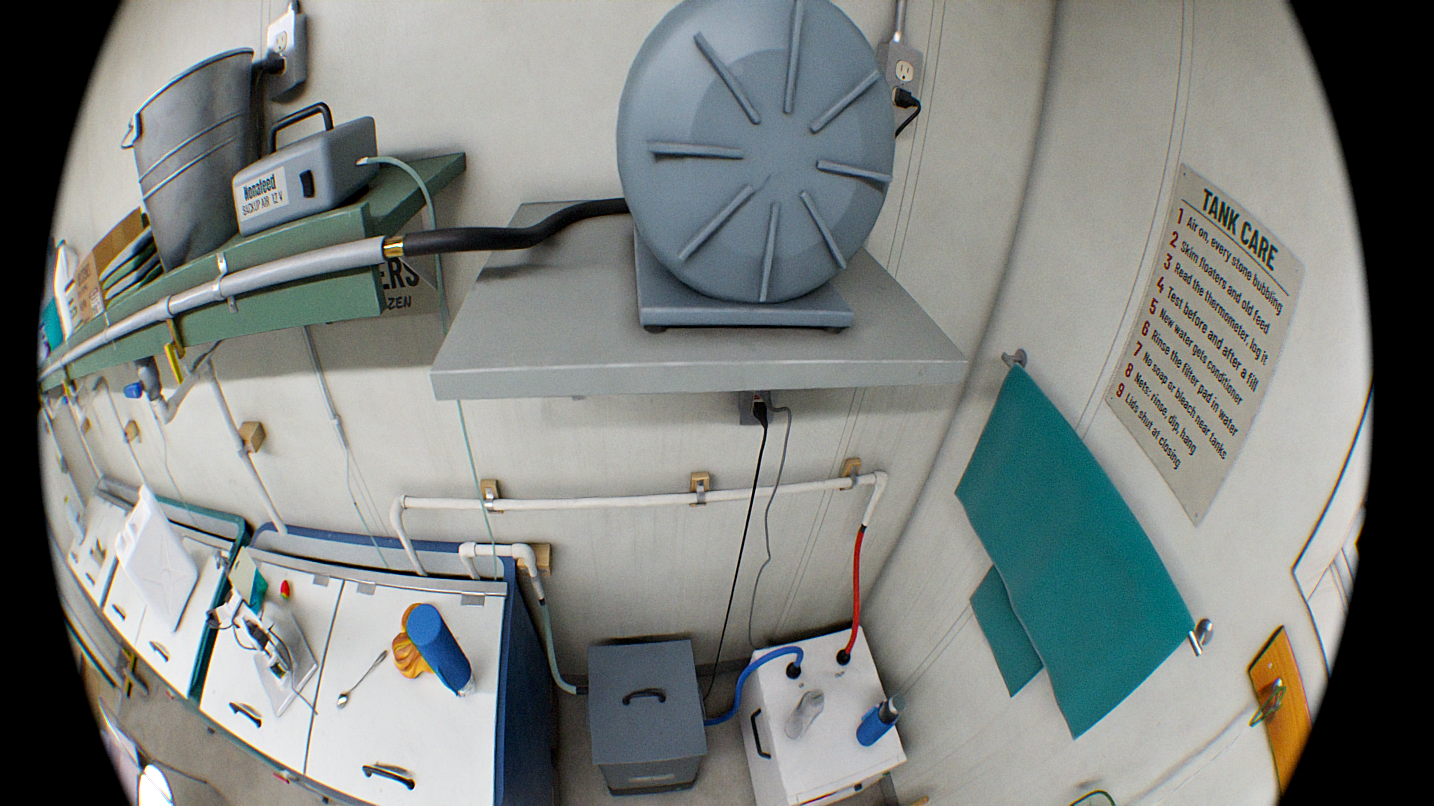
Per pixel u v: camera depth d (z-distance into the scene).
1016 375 0.756
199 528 0.734
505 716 0.730
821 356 0.373
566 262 0.463
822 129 0.292
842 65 0.271
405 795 0.501
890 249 0.775
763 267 0.341
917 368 0.393
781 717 1.107
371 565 0.931
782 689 1.173
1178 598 0.329
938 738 0.985
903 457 1.097
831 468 1.057
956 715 0.930
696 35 0.241
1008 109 0.643
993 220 0.773
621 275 0.448
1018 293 0.808
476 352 0.328
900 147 0.672
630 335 0.366
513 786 0.673
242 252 0.258
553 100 0.551
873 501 1.107
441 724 0.633
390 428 0.770
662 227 0.323
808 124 0.288
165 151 0.163
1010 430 0.765
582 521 0.999
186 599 0.474
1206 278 0.321
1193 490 0.356
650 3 0.504
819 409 0.948
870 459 1.071
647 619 1.274
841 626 1.576
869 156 0.311
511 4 0.460
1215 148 0.248
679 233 0.325
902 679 1.216
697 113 0.275
